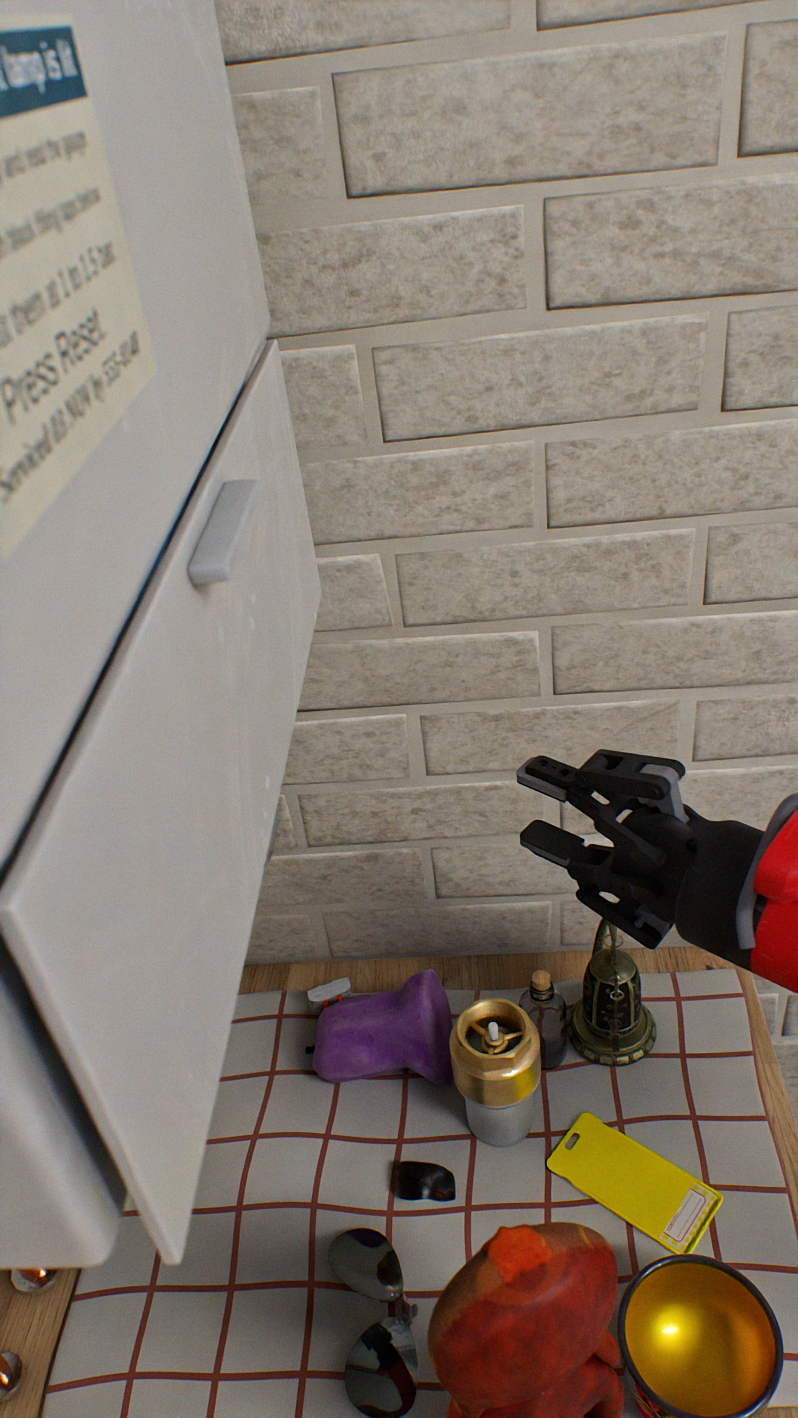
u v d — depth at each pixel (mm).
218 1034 389
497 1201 801
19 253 261
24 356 260
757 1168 800
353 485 730
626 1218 777
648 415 694
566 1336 479
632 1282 673
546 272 642
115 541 315
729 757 860
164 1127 325
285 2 565
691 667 808
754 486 719
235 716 443
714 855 563
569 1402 558
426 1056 843
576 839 667
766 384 676
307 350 676
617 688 822
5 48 261
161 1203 318
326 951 1022
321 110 596
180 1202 335
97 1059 277
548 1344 475
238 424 483
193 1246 798
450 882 955
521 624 793
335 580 773
